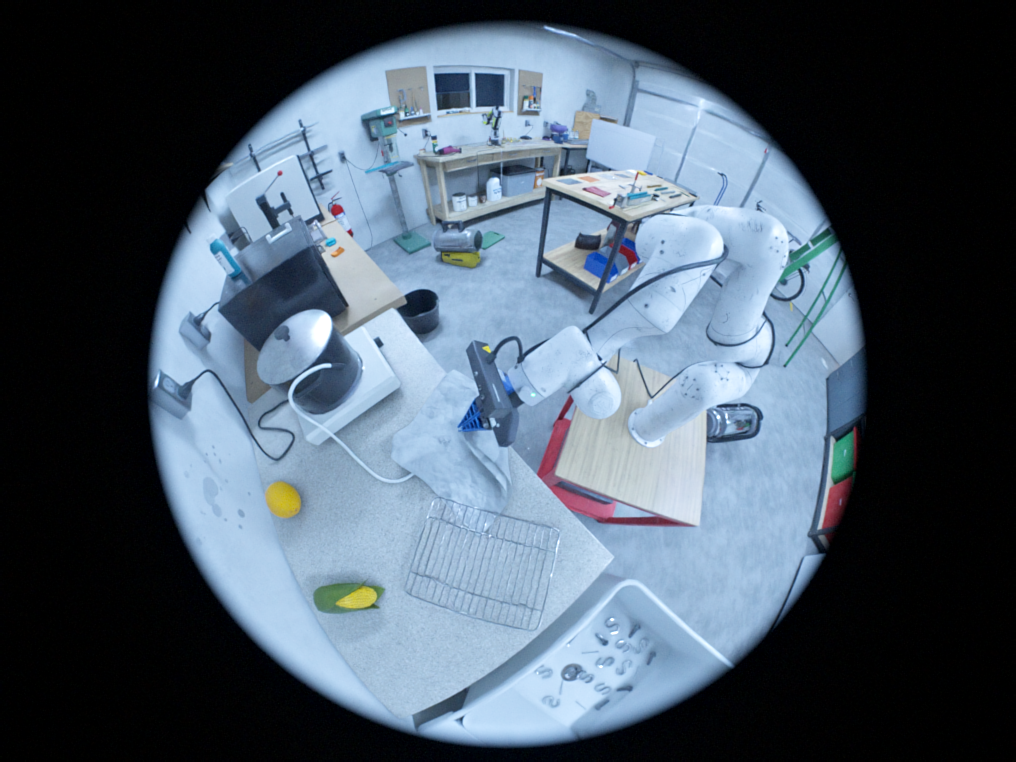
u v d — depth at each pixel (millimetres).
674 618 328
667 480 578
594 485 577
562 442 1228
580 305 2018
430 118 1813
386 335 659
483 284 2134
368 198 2117
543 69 1850
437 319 1781
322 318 413
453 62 1373
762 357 347
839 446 1100
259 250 519
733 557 995
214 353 467
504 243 2534
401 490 452
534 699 419
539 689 442
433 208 2623
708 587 928
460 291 2079
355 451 487
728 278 307
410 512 431
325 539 386
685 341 1856
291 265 480
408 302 1782
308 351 369
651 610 410
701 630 793
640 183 1663
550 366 339
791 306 2433
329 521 406
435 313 1698
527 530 422
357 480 455
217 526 238
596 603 376
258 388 559
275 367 348
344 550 381
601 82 2329
